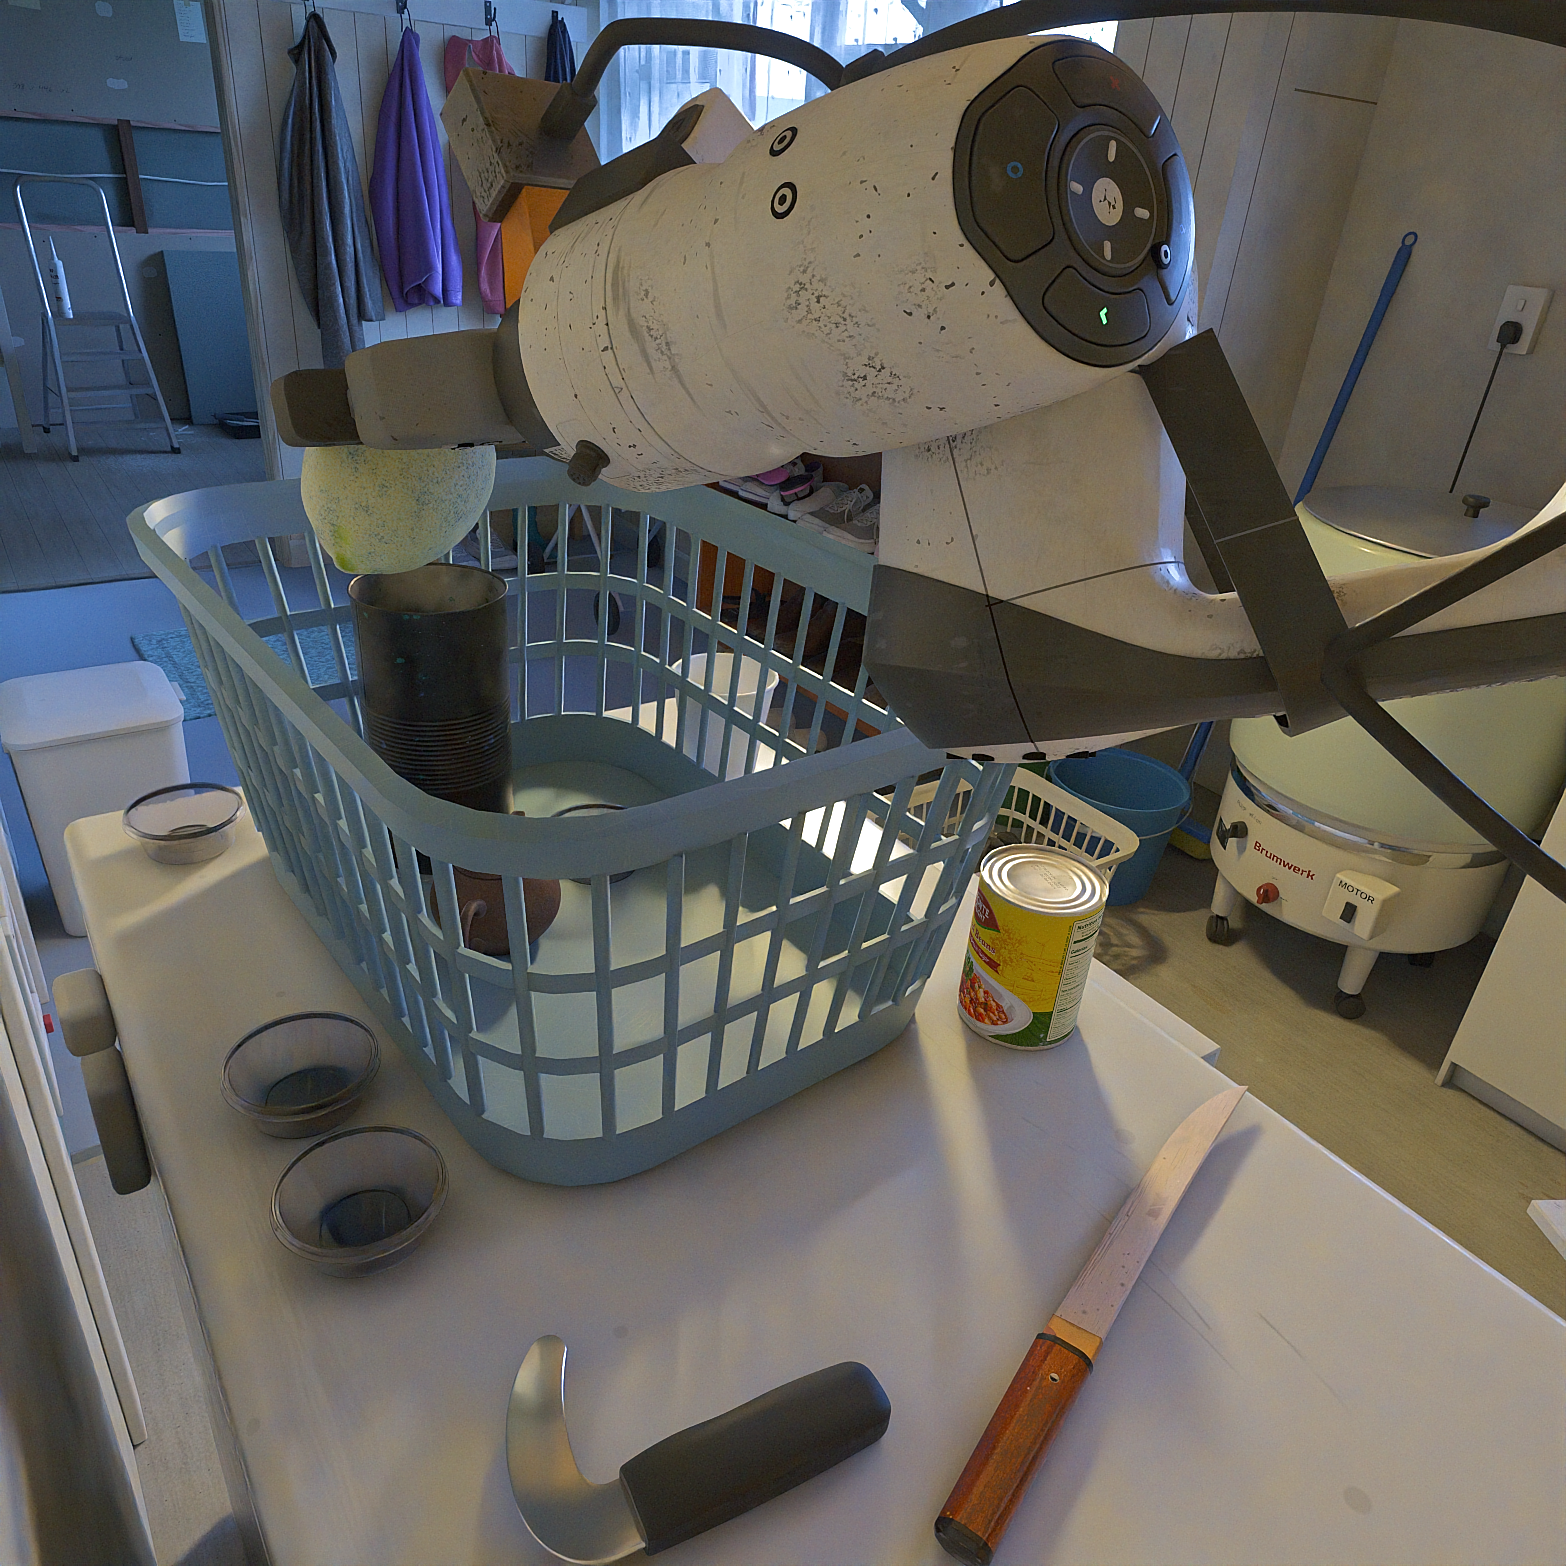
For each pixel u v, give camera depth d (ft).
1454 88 7.110
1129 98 0.844
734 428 1.063
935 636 1.122
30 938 6.160
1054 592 1.086
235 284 17.864
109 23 15.941
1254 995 7.240
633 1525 1.437
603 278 1.049
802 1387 1.582
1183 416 1.069
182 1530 4.054
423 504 1.581
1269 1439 1.642
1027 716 1.113
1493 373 7.123
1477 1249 5.589
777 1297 1.787
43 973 6.575
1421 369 7.613
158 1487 4.174
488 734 2.574
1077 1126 2.159
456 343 1.265
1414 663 1.037
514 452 13.745
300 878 2.367
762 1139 2.072
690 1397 1.633
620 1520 1.441
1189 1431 1.644
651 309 1.021
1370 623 0.992
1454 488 7.604
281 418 1.298
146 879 2.629
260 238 11.342
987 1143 2.104
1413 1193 5.877
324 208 11.180
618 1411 1.607
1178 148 0.891
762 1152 2.045
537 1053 1.721
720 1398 1.635
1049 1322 1.747
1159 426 1.108
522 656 3.095
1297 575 1.033
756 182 0.909
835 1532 1.486
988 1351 1.732
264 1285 1.739
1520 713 5.918
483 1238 1.842
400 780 1.457
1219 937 7.667
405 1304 1.728
